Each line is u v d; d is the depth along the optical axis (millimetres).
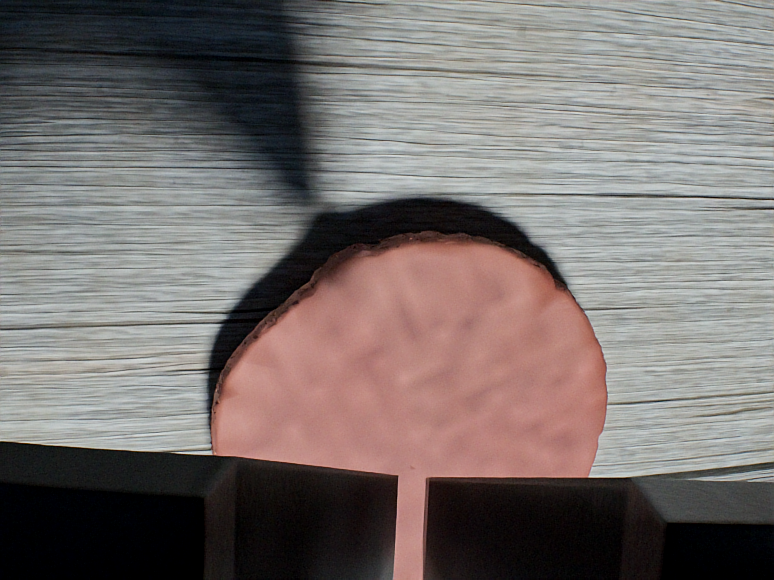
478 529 69
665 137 156
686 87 153
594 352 156
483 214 153
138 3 126
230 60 132
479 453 160
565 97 148
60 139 131
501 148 149
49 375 146
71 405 149
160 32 128
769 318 179
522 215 155
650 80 151
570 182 155
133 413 152
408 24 137
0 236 134
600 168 155
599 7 143
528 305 149
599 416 162
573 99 149
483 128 147
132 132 133
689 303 172
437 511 89
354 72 138
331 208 146
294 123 139
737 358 181
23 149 130
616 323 170
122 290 143
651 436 184
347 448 152
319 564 57
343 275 138
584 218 159
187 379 152
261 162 140
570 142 152
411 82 141
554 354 154
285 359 142
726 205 165
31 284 139
